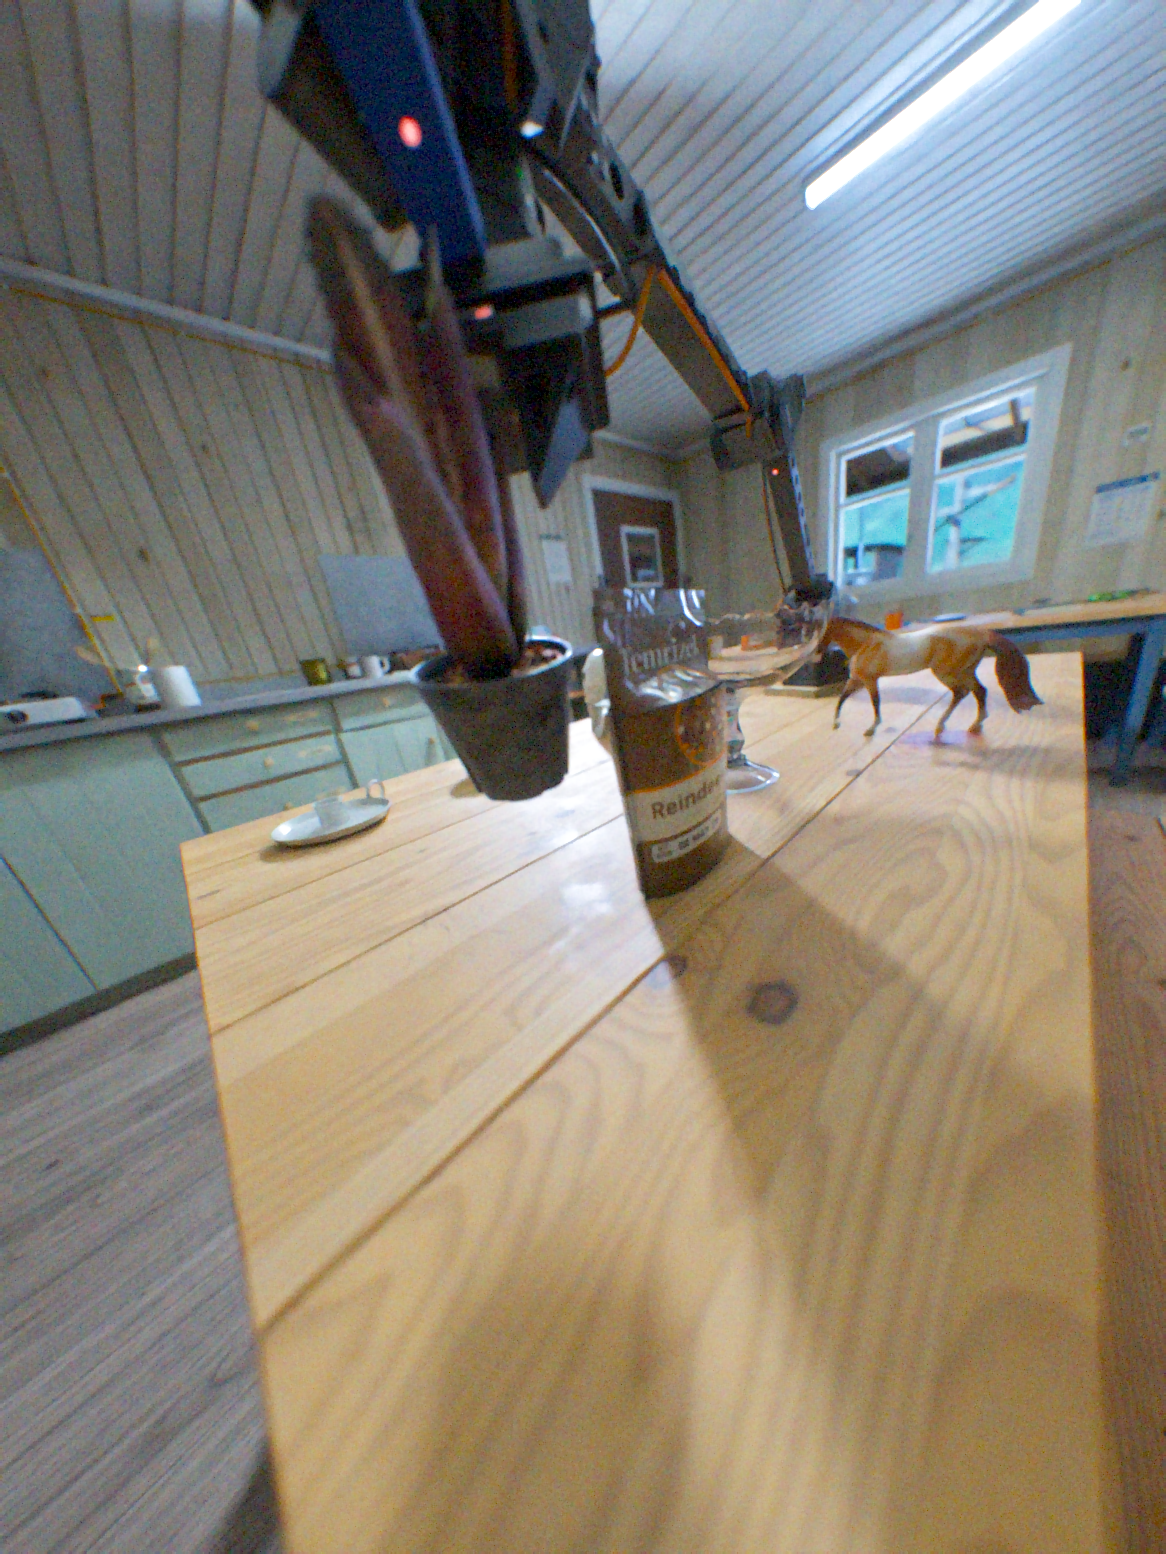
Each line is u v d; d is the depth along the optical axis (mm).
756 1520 84
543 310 172
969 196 1706
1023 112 1428
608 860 343
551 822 436
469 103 191
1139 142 1599
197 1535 497
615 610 229
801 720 690
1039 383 2360
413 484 134
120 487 1632
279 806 1635
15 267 1404
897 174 1582
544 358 179
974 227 1863
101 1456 560
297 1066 199
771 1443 91
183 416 1713
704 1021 191
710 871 306
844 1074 160
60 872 1284
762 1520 83
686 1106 158
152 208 1323
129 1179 887
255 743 1559
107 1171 910
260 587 1948
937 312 2399
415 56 139
